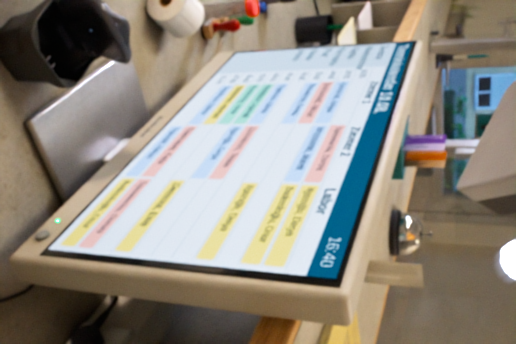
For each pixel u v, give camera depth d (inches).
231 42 46.35
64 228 22.36
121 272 19.38
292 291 16.96
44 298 27.41
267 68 32.94
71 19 24.95
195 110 29.71
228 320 31.52
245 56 35.48
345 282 16.78
